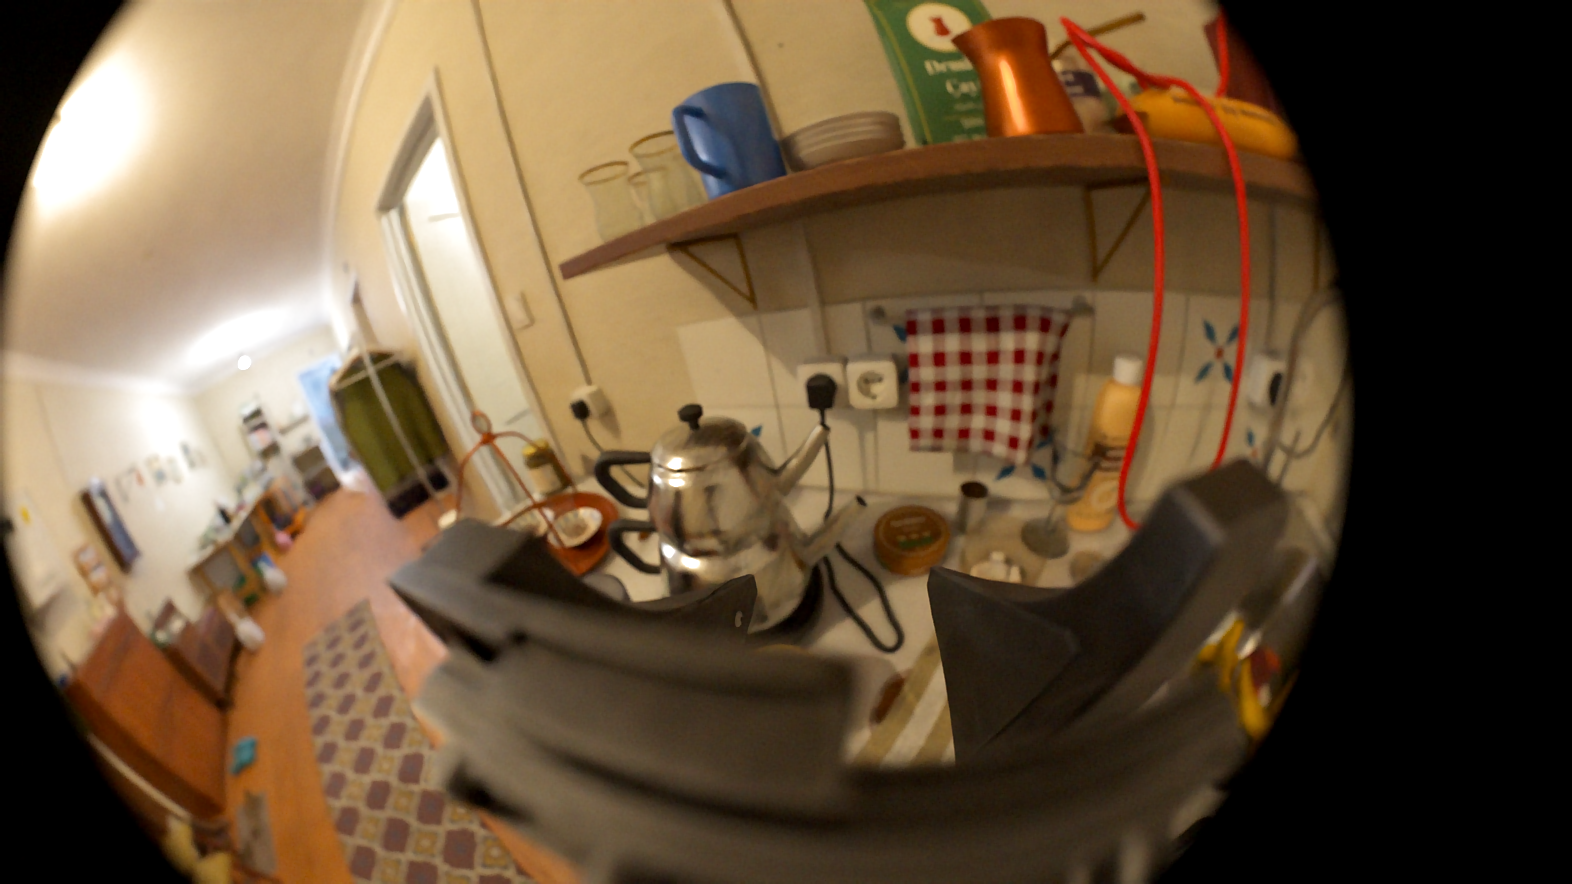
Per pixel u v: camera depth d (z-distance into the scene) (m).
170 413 1.845
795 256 0.447
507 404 1.809
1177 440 0.181
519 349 0.942
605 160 0.530
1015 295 0.297
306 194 1.448
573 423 0.945
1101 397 0.235
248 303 2.148
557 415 0.975
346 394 1.378
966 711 0.053
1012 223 0.267
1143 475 0.230
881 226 0.365
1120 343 0.221
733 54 0.340
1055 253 0.247
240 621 1.422
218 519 2.151
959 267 0.330
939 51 0.172
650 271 0.591
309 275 2.656
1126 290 0.196
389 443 1.567
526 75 0.513
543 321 0.823
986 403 0.321
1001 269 0.298
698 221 0.283
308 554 2.656
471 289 1.640
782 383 0.543
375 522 3.033
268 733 0.688
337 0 0.402
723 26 0.314
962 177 0.173
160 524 1.093
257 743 0.590
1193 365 0.146
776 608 0.320
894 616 0.327
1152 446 0.214
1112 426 0.221
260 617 1.660
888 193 0.251
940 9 0.148
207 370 2.618
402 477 1.626
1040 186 0.225
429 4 0.513
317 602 1.855
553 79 0.492
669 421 0.731
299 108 0.778
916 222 0.338
